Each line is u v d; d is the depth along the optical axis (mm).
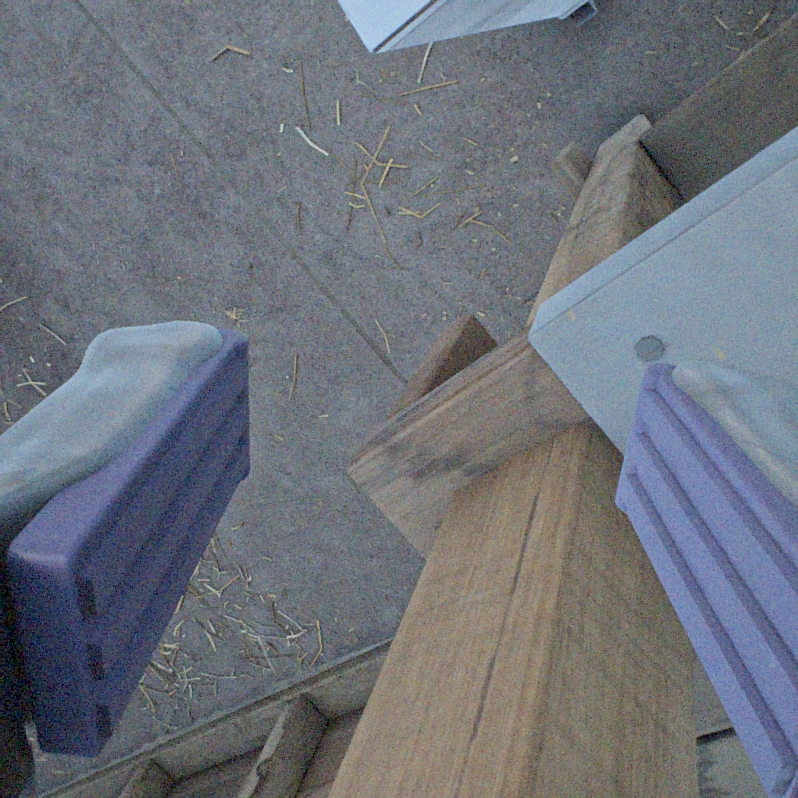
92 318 1259
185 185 1083
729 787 289
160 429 50
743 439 54
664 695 179
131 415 50
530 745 135
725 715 273
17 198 1192
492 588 187
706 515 54
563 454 224
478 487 252
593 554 190
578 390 229
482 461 255
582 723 148
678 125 667
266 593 1443
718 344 209
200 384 58
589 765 143
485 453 253
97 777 1959
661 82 831
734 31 788
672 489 60
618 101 853
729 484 51
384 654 1361
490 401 243
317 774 1371
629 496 69
